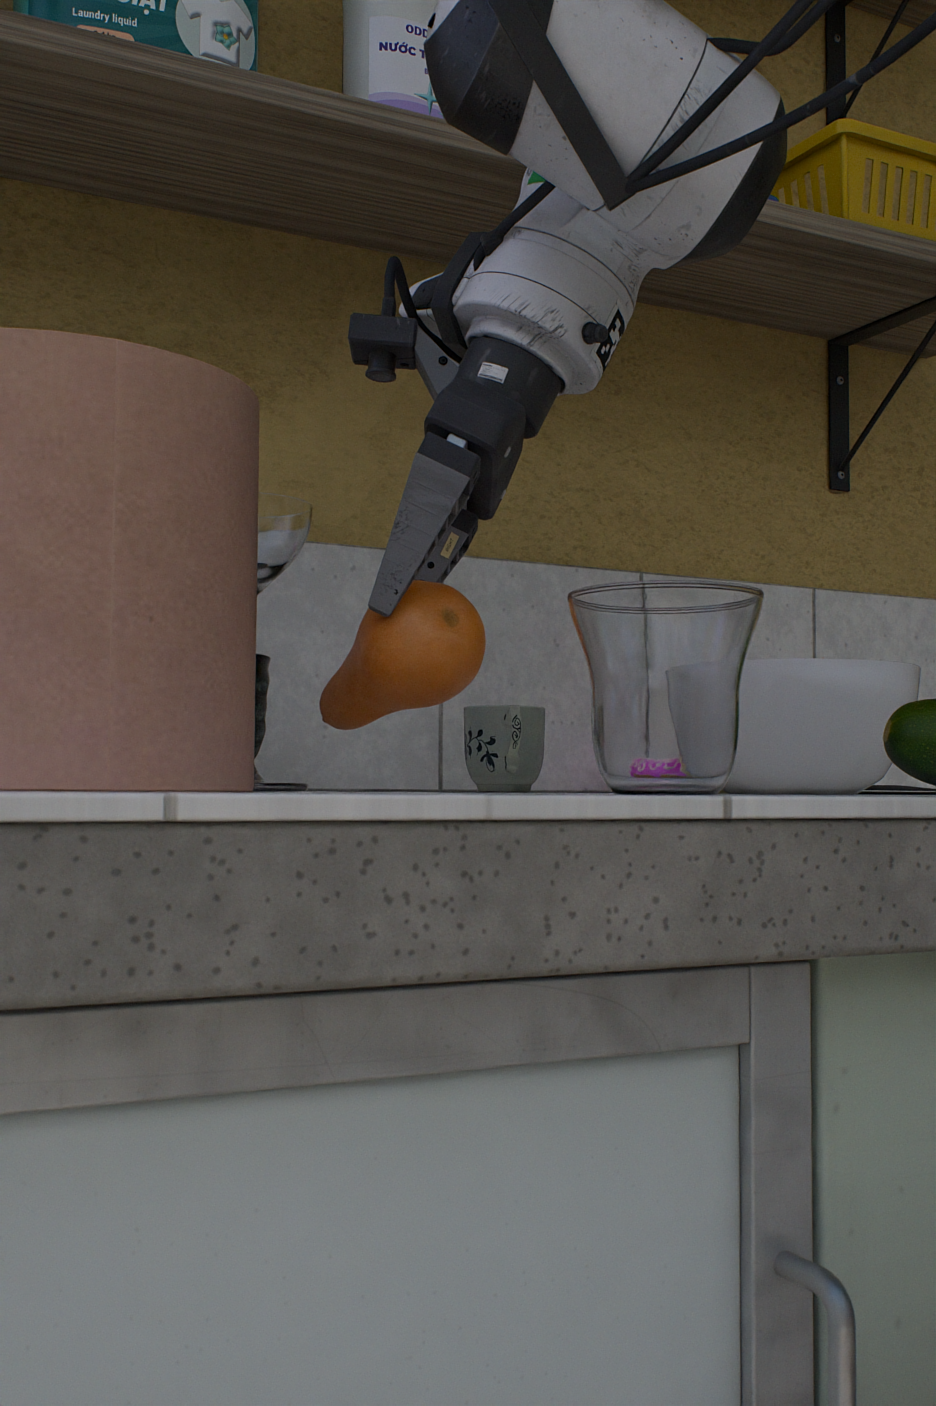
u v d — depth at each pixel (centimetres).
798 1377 54.1
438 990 47.9
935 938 54.2
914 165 120.3
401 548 69.5
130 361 61.6
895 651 140.0
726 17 135.5
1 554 59.3
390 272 77.1
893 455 142.7
